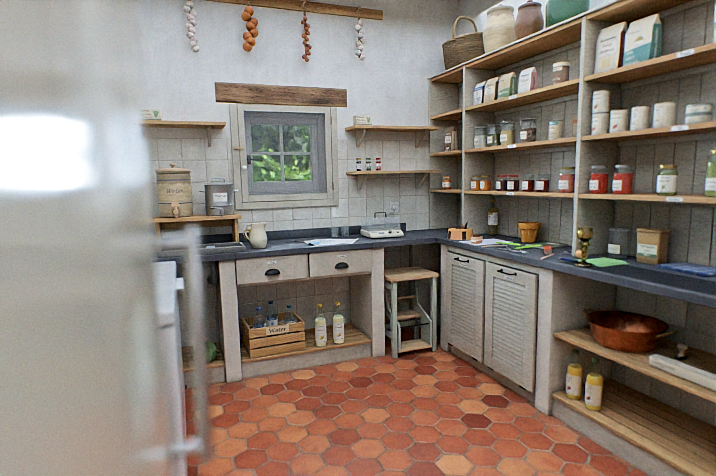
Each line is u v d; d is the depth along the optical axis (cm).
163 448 54.7
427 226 391.3
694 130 193.3
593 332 225.7
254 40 312.1
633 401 236.2
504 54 293.3
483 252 285.8
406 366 316.9
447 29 376.6
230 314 291.9
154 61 302.2
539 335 249.3
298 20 332.5
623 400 237.4
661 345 221.6
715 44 177.2
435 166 383.6
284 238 345.2
